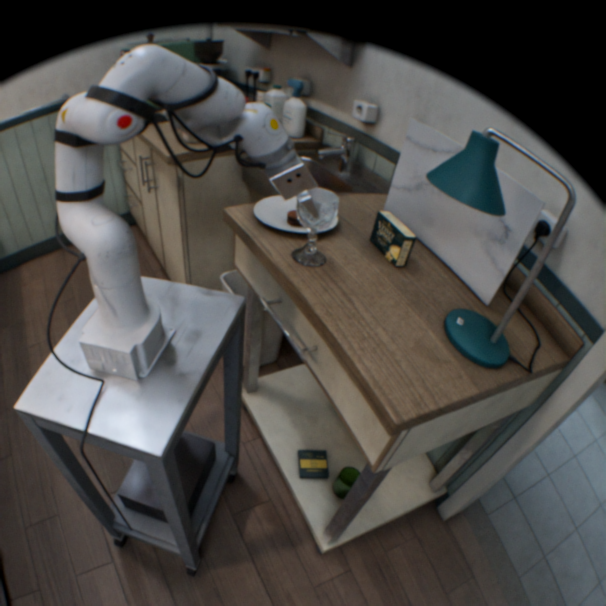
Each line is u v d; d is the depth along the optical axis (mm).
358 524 1356
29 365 1797
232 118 407
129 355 646
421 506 1522
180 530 992
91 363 697
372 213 871
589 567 1403
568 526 1484
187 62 300
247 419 1663
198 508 1280
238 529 1488
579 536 1464
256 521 1498
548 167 317
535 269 481
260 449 1610
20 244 2019
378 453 749
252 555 1449
